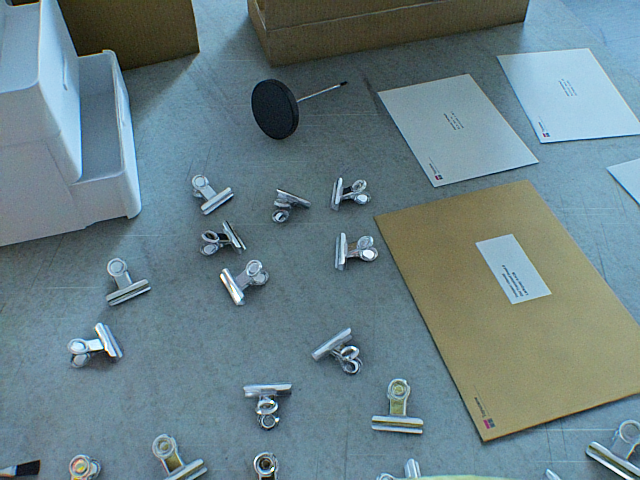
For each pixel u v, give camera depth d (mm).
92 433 637
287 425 637
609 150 898
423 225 807
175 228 820
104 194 795
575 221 810
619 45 2451
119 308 738
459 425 632
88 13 970
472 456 611
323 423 638
